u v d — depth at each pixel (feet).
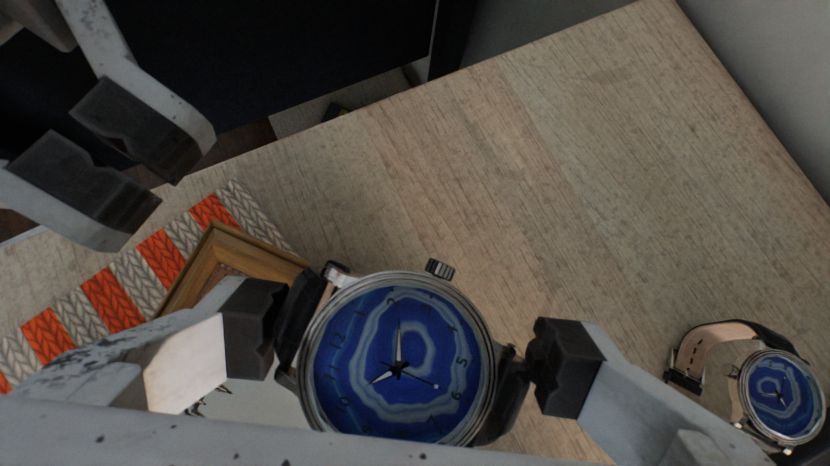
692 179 0.824
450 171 0.797
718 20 0.914
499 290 0.741
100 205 0.216
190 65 1.469
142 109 0.228
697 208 0.808
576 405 0.272
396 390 0.241
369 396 0.240
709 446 0.193
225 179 0.765
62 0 0.212
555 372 0.264
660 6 0.936
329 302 0.232
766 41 0.844
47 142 0.208
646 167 0.825
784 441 0.519
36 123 1.400
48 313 0.676
